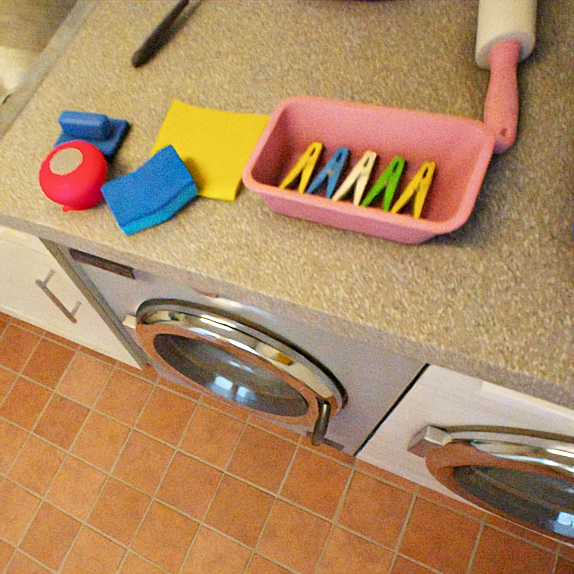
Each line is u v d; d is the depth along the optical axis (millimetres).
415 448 837
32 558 1355
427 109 523
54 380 1559
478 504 913
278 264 494
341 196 482
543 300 418
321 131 507
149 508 1331
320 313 468
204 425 1382
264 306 512
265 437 1327
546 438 623
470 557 1111
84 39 719
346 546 1179
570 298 413
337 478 1244
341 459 1259
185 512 1302
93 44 709
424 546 1140
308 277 480
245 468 1308
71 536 1351
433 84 534
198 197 552
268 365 754
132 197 535
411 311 442
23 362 1616
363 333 464
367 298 457
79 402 1509
